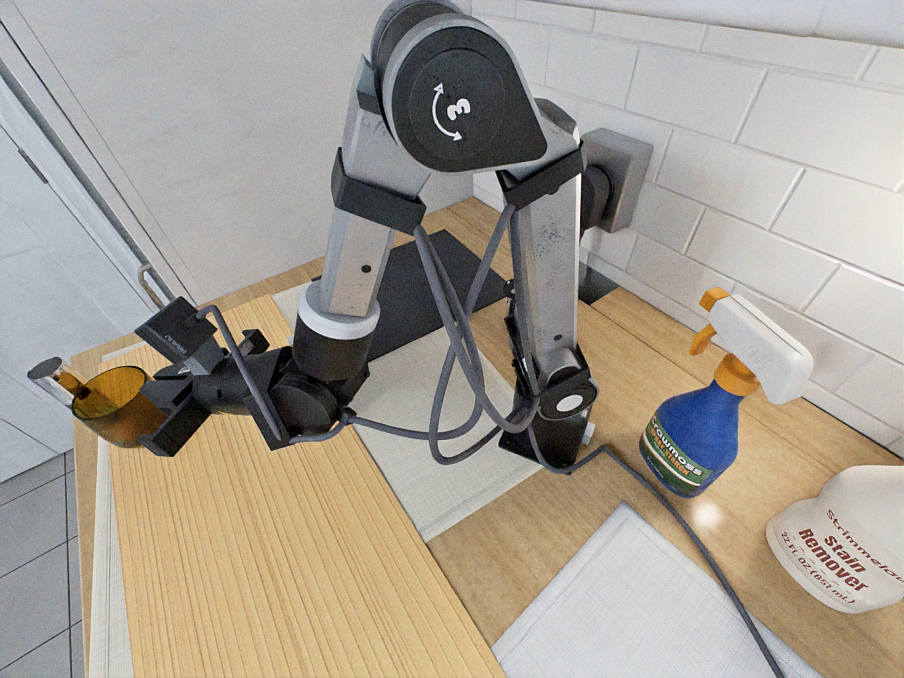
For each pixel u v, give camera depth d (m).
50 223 1.223
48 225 1.223
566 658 0.348
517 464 0.471
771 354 0.295
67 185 1.186
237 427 0.519
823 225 0.421
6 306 1.278
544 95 0.635
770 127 0.420
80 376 0.470
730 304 0.322
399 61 0.159
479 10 0.664
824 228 0.421
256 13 0.521
